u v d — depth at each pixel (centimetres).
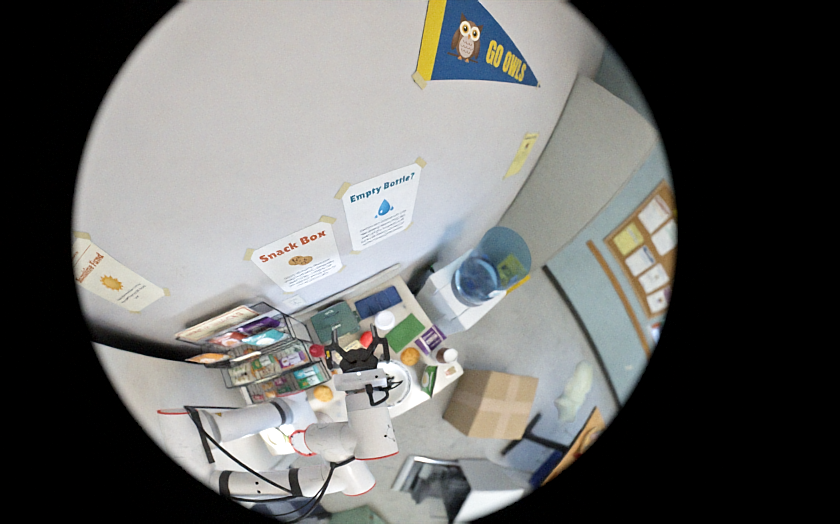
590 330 119.2
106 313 15.4
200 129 16.5
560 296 164.7
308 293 69.0
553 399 94.9
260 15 9.8
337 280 72.7
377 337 40.2
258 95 18.3
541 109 52.1
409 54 22.6
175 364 35.9
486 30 20.3
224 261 35.8
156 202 17.7
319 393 62.0
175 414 13.7
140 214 16.2
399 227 65.2
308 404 49.4
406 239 75.8
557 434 65.4
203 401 37.0
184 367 39.5
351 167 36.9
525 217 125.6
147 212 17.1
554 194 94.1
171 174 17.3
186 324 42.0
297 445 35.3
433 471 70.9
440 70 26.7
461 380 124.7
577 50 27.0
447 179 57.8
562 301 160.5
